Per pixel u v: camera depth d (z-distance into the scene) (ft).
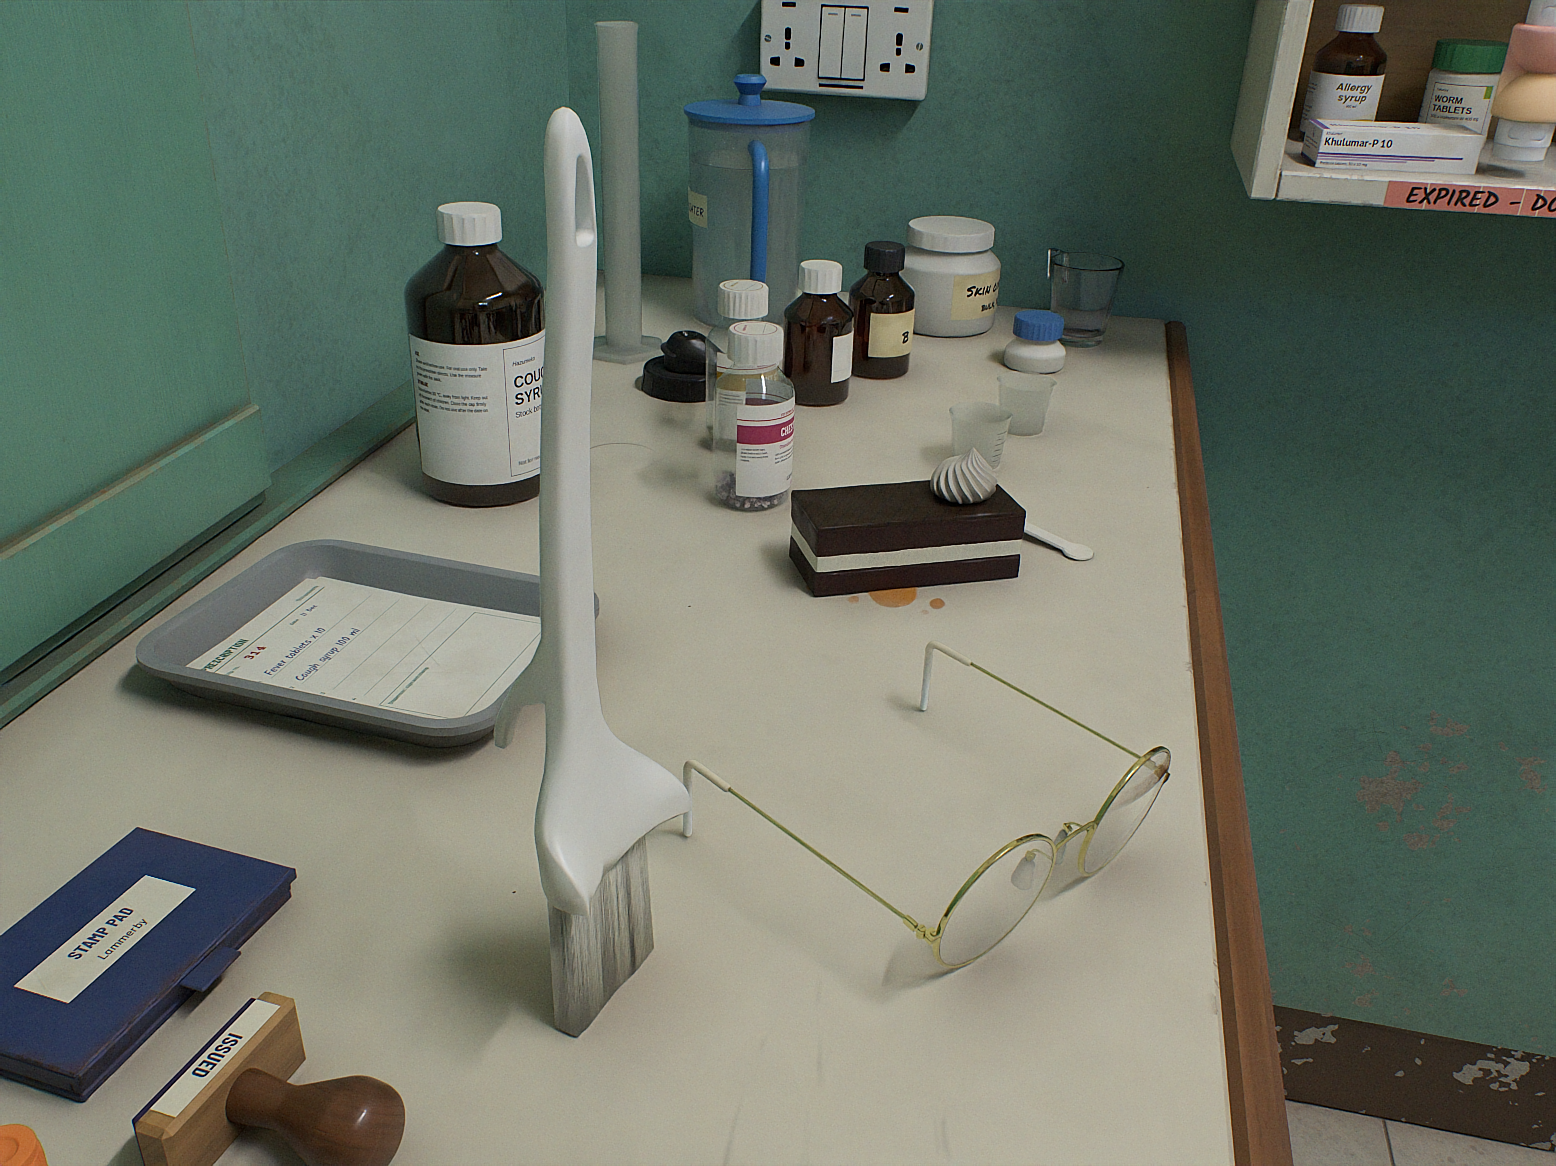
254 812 1.848
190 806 1.856
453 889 1.720
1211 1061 1.505
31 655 2.082
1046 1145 1.398
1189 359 3.778
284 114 2.749
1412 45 3.613
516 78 3.806
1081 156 3.938
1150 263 4.026
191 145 2.295
